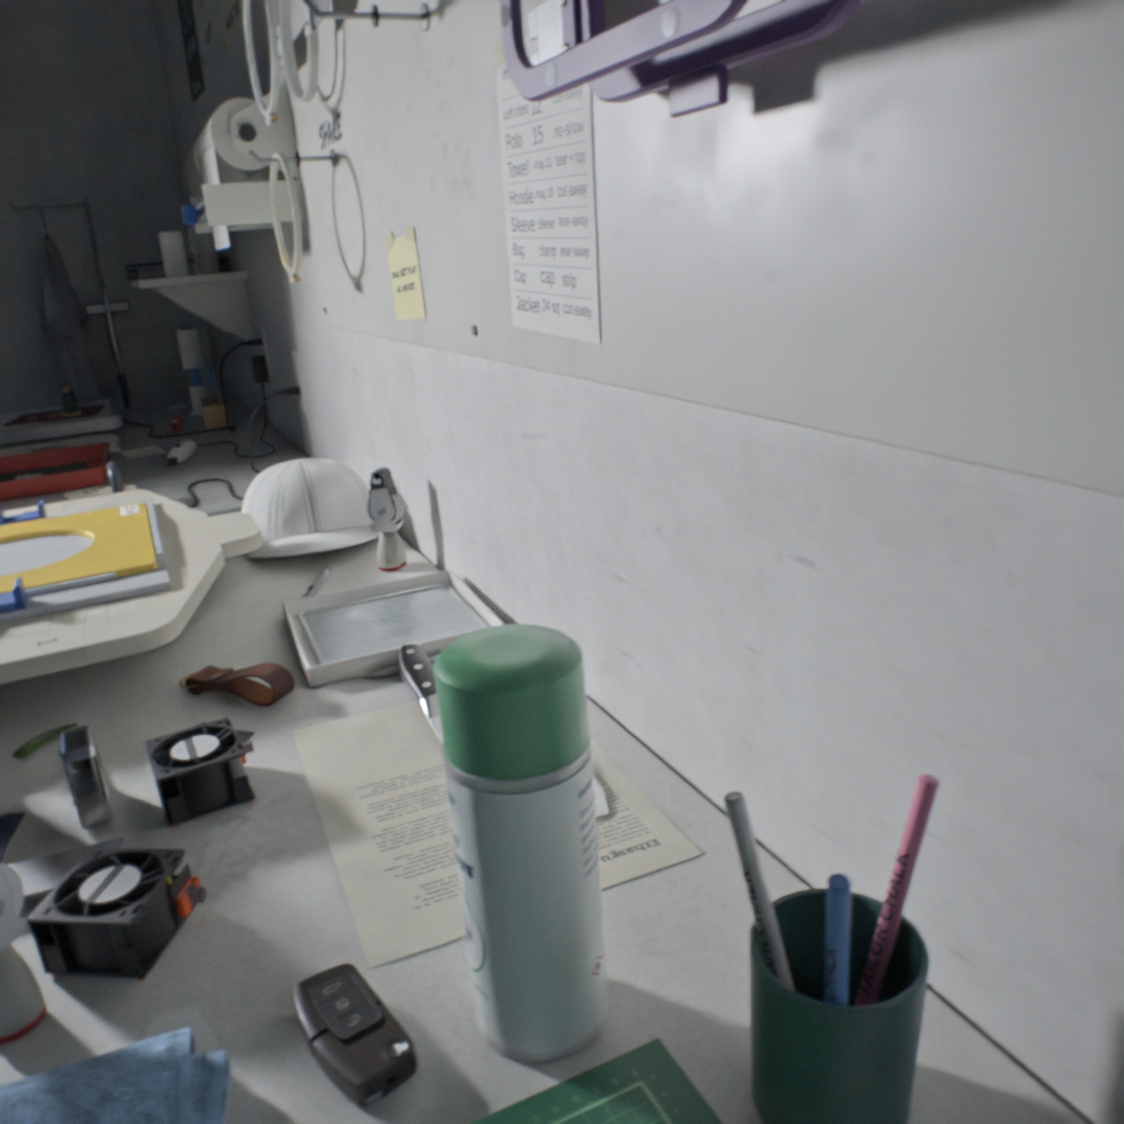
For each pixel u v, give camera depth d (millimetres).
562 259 640
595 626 746
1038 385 325
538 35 551
